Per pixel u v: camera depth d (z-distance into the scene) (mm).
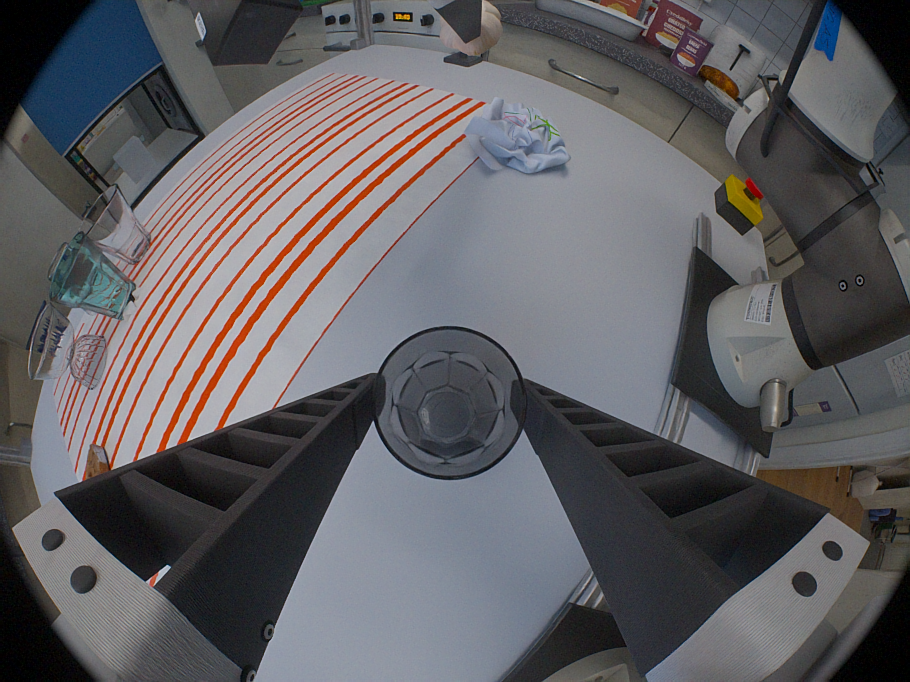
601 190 292
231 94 959
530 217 266
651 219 286
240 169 275
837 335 87
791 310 127
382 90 346
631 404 212
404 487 182
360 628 140
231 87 901
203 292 216
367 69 384
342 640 133
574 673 104
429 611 151
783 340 136
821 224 83
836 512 768
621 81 404
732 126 122
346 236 243
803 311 115
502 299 233
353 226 248
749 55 233
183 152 1162
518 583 162
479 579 162
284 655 117
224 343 202
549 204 274
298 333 211
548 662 117
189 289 216
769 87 71
